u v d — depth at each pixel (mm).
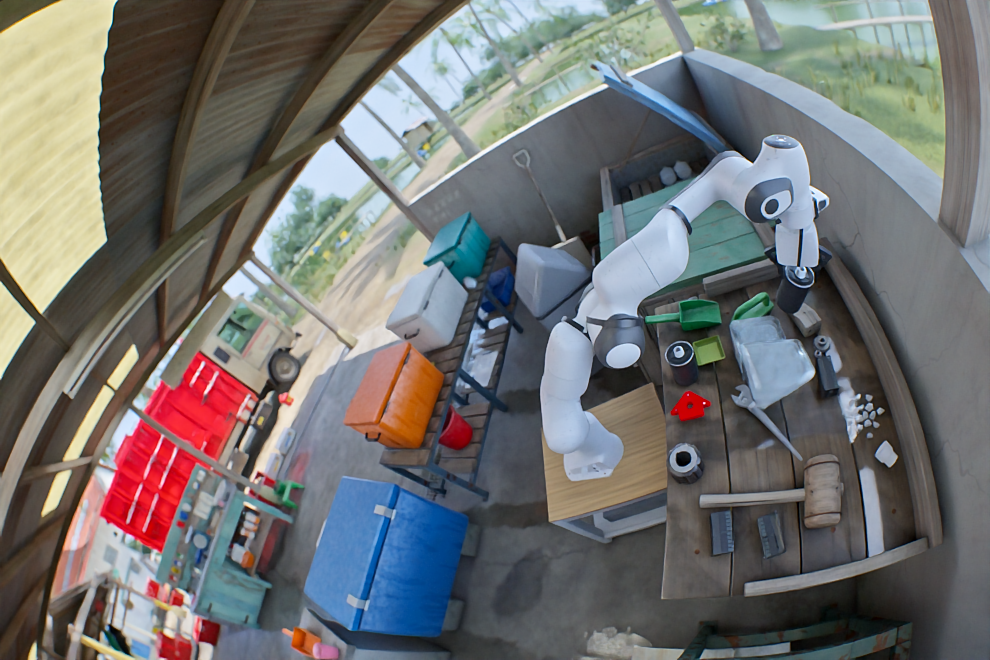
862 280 599
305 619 1179
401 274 5925
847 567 313
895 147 325
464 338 2172
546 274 1614
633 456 1025
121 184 696
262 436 5873
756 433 676
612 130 2083
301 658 1010
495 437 2262
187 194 1327
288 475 3961
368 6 1063
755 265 869
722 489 656
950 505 183
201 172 1293
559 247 2626
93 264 807
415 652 1224
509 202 2762
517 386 2441
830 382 567
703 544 605
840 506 399
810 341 687
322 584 1238
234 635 2430
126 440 3343
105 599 2006
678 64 1567
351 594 1110
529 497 1813
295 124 1934
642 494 926
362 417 1634
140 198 901
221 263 3443
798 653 290
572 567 1403
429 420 1868
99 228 724
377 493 1432
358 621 1035
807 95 603
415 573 1341
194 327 3239
